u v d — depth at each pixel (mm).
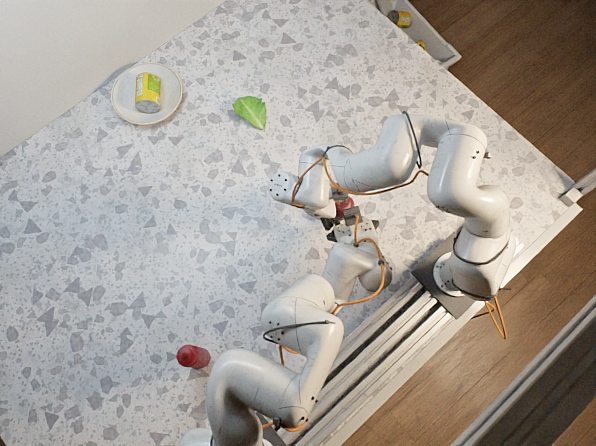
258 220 1438
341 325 809
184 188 1472
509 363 2012
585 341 381
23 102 1415
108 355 1326
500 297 2094
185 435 868
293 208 1448
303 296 845
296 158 1497
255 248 1412
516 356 2020
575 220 2195
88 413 1282
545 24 2518
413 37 2475
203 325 1347
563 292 2098
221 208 1451
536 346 2031
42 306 1369
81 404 1289
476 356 2022
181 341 1335
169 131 1531
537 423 370
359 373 1265
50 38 1318
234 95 1568
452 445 391
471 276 948
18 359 1326
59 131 1536
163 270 1396
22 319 1358
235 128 1531
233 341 1333
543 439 360
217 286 1380
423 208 1443
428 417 1953
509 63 2450
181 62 1608
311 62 1602
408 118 886
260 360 786
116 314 1359
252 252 1409
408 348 1289
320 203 1084
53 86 1446
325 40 1627
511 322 2062
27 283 1389
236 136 1523
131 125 1539
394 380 1300
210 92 1572
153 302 1368
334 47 1618
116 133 1531
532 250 1403
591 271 2125
